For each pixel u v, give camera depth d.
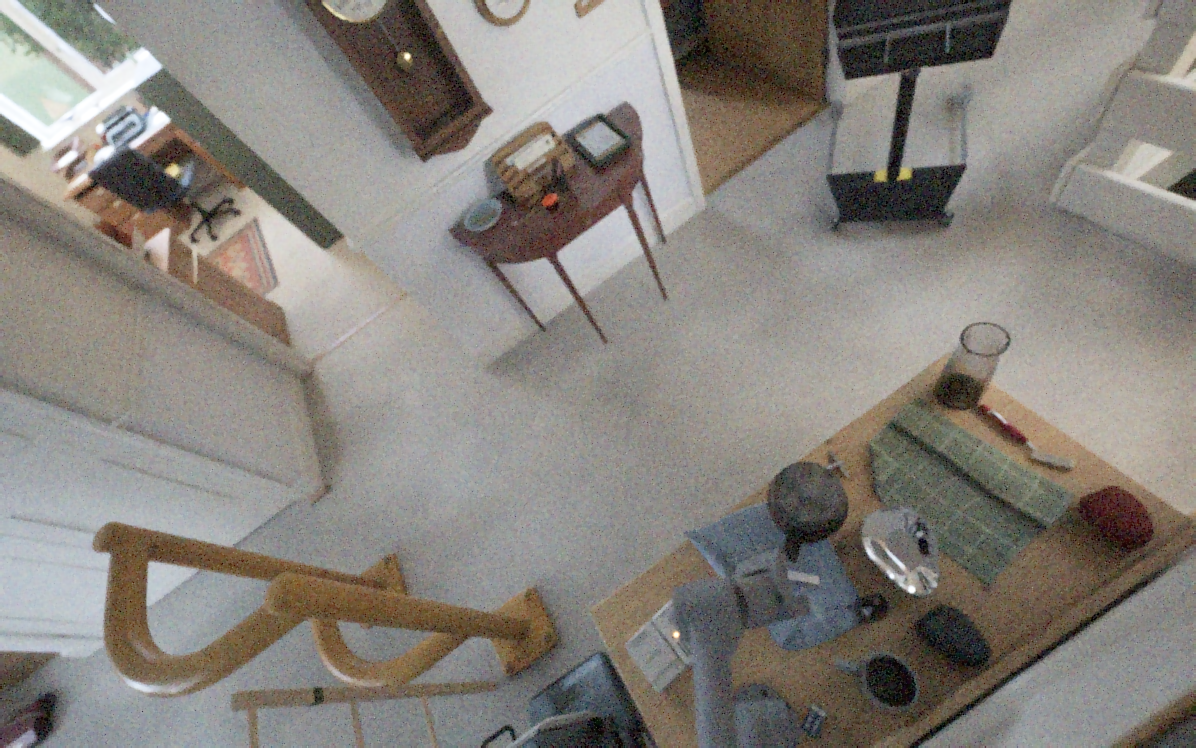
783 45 2.582
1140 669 0.531
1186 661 0.480
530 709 1.684
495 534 2.112
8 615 2.250
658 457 2.015
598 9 1.722
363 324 3.141
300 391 3.004
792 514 0.835
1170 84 1.394
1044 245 1.867
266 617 1.042
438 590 2.083
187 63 1.331
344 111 1.569
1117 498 0.784
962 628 0.781
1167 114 1.438
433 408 2.587
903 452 0.982
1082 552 0.818
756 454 1.880
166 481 2.169
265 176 3.263
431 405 2.602
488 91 1.730
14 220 2.000
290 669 2.156
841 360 1.935
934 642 0.790
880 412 1.033
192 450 2.118
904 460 0.974
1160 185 2.023
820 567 0.939
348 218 1.790
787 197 2.414
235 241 4.386
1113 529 0.780
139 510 2.202
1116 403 1.557
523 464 2.228
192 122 2.913
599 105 1.954
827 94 2.608
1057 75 2.198
